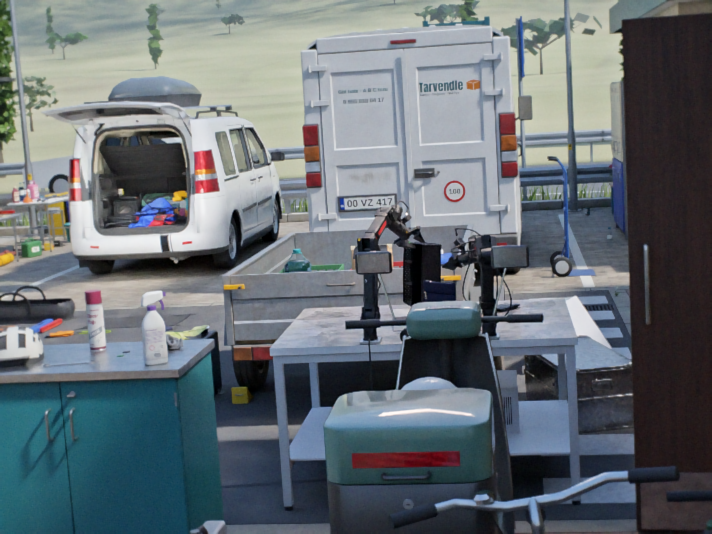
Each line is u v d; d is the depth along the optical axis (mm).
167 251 12898
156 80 13694
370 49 10945
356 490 2660
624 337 8577
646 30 4527
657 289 4664
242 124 14658
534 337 5135
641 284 4674
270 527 5164
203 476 4600
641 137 4590
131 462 4361
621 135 13684
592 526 4940
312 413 6120
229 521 5271
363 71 10986
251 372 7478
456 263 5501
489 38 10791
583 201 17853
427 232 8439
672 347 4685
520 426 5648
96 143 13096
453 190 11034
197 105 14814
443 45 10864
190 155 12974
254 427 6790
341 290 6526
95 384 4334
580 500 5199
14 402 4386
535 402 6063
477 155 10948
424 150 11004
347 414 2759
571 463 5179
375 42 10928
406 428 2625
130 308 11221
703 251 4605
